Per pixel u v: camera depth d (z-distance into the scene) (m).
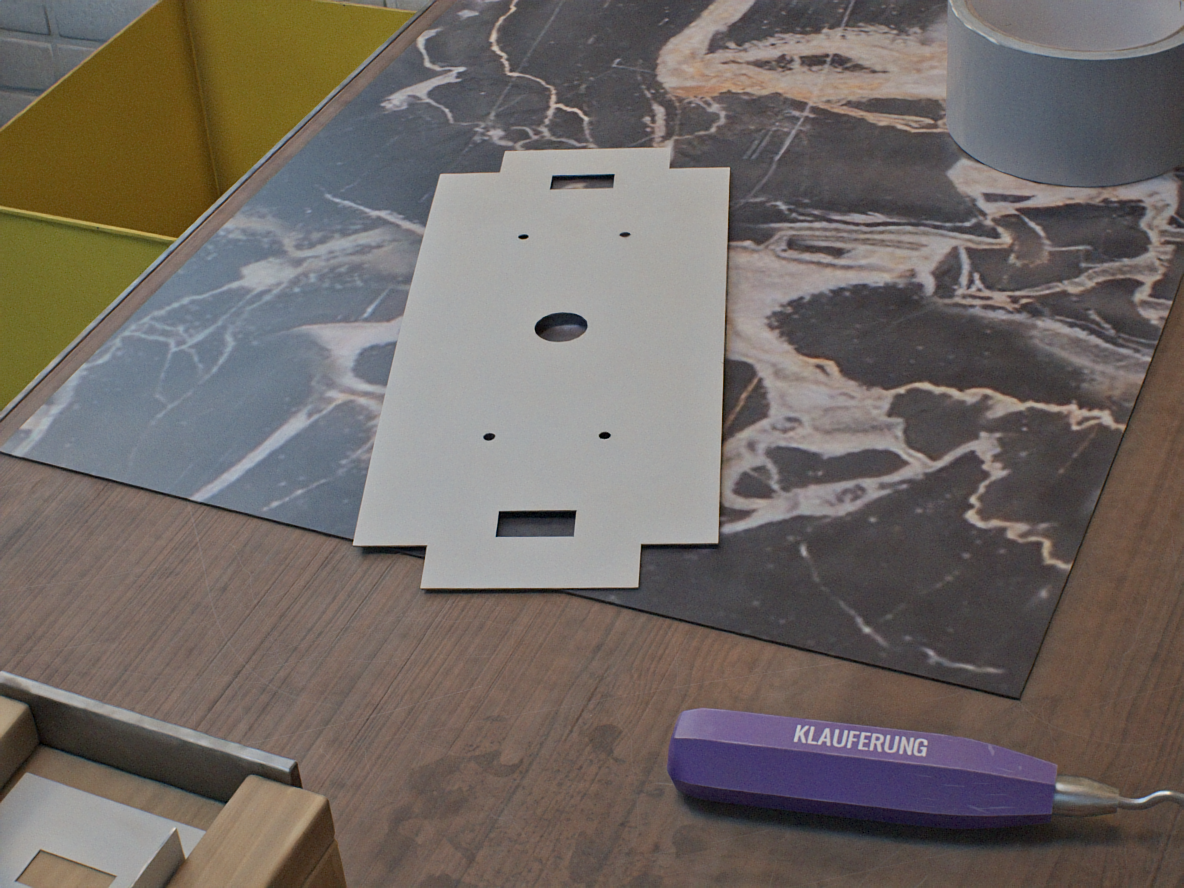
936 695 0.662
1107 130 0.869
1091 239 0.855
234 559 0.736
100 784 0.613
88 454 0.787
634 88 0.977
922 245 0.859
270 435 0.788
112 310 0.866
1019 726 0.649
